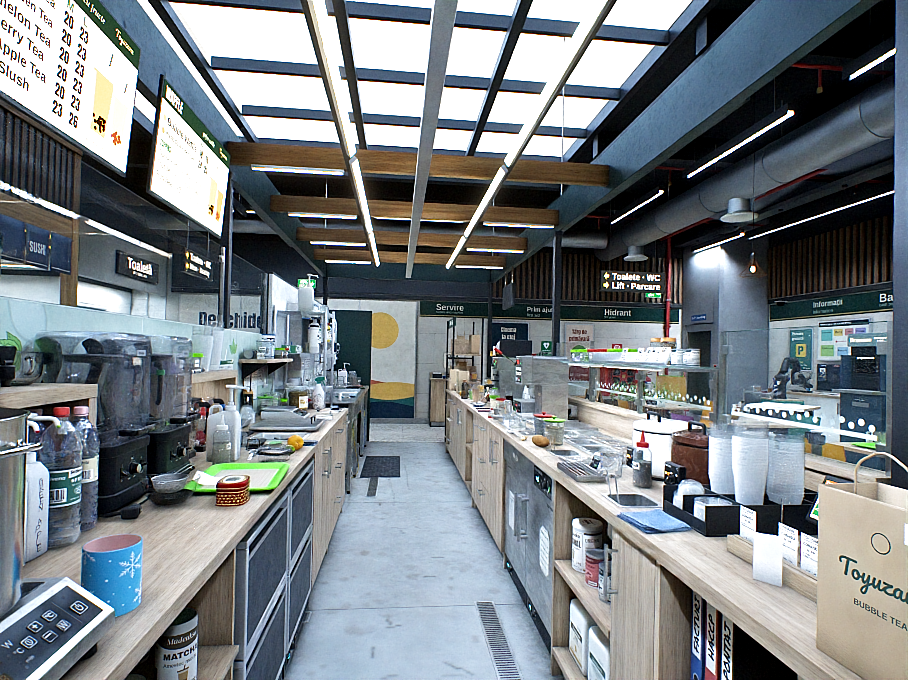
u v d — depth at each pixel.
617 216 8.592
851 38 4.497
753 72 2.129
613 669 1.603
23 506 0.735
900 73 1.466
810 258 8.579
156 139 2.239
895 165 1.475
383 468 6.106
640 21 4.733
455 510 4.540
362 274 7.961
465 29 4.905
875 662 0.766
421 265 8.059
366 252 6.807
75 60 1.670
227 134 3.324
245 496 1.619
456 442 5.905
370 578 3.135
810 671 0.831
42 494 1.176
